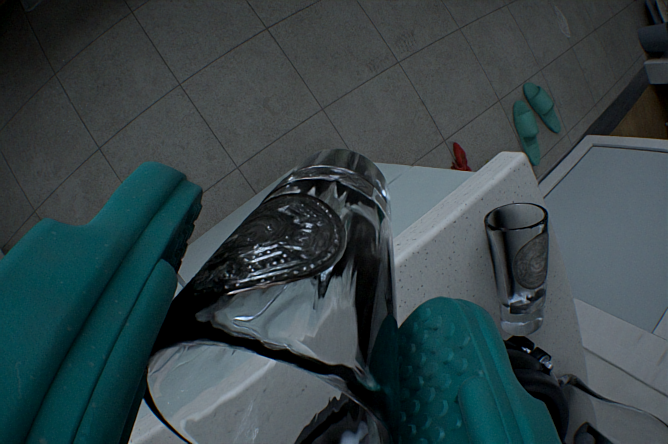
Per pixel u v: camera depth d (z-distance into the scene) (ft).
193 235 3.532
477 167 4.170
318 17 3.414
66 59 2.843
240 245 0.216
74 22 2.773
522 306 0.770
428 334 0.226
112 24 2.905
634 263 2.466
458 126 4.013
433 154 3.996
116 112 3.114
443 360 0.198
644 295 2.159
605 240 2.936
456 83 3.913
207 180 3.471
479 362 0.174
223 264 0.199
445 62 3.834
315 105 3.589
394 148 3.872
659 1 4.142
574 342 1.030
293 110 3.547
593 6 4.299
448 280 0.832
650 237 2.506
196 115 3.327
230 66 3.313
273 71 3.424
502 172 0.825
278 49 3.391
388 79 3.716
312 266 0.196
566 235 3.401
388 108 3.775
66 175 3.083
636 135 5.011
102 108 3.065
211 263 0.210
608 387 1.780
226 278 0.182
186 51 3.174
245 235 0.232
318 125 3.635
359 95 3.675
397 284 0.799
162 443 0.736
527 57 4.100
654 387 1.481
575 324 1.010
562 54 4.250
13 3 2.428
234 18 3.219
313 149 3.668
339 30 3.492
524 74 4.129
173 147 3.329
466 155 4.104
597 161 3.979
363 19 3.525
